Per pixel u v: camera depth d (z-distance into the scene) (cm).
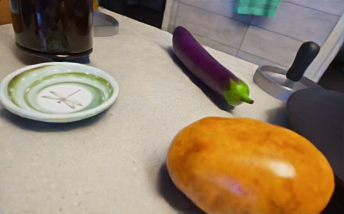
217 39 164.3
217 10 155.2
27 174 13.2
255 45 154.2
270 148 10.9
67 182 13.3
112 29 38.2
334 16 127.8
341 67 453.2
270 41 148.8
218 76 25.8
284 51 147.7
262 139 11.4
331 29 131.1
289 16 137.7
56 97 18.9
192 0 159.9
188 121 22.0
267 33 147.4
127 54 33.4
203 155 11.1
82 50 24.2
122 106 21.5
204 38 168.4
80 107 18.5
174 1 166.1
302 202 10.0
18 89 17.7
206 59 28.8
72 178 13.7
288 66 150.7
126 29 44.9
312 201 10.1
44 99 18.3
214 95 28.5
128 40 39.2
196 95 27.3
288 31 141.5
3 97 15.2
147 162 16.2
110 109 20.6
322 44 136.4
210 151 11.1
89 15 23.4
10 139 15.0
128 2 466.1
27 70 19.1
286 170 10.2
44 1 19.4
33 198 12.1
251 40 153.9
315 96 25.0
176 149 12.5
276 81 37.3
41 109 17.1
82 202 12.5
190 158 11.5
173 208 13.6
